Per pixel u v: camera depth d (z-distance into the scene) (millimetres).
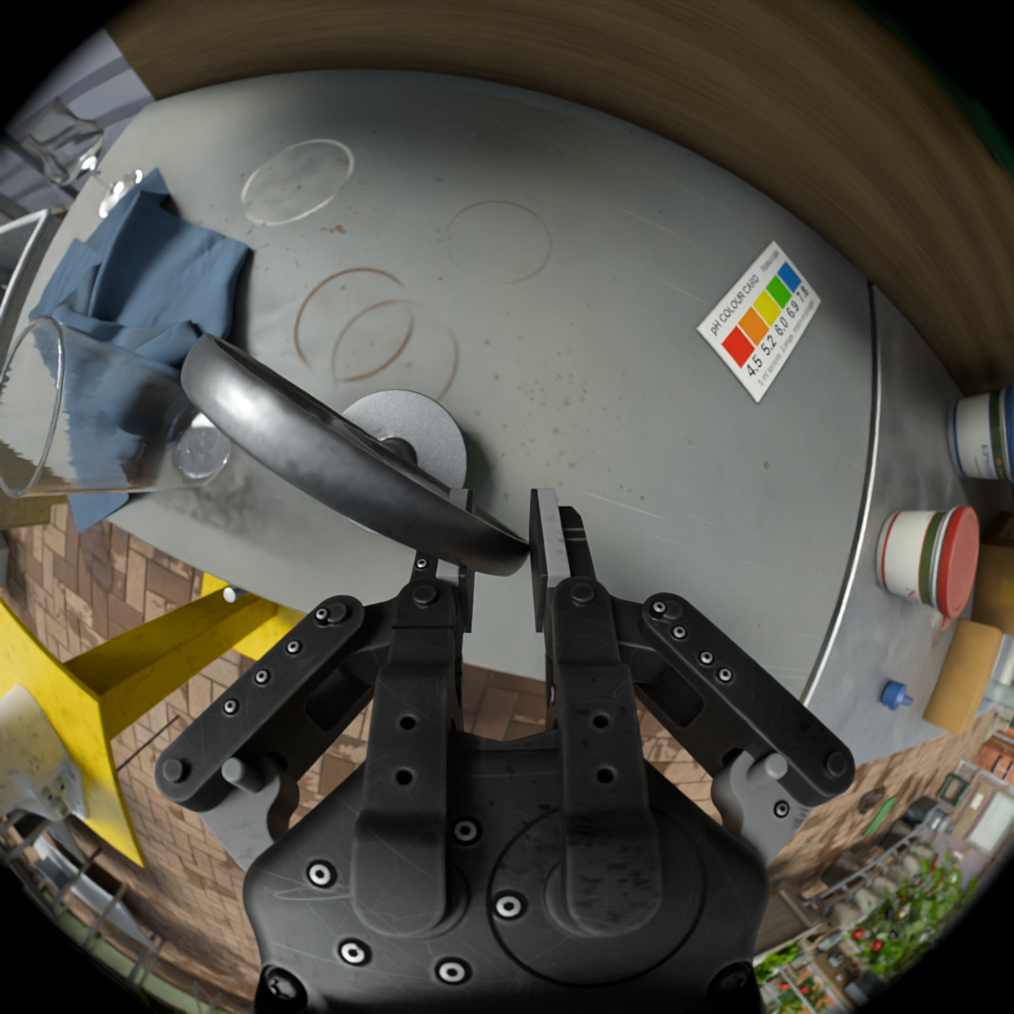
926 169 102
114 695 337
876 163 139
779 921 802
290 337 212
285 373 213
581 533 105
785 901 934
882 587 268
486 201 221
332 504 63
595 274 231
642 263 234
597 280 231
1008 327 148
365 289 216
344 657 72
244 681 60
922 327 272
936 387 283
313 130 203
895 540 246
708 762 65
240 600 817
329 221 210
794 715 53
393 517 69
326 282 213
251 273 206
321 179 207
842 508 261
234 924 999
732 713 57
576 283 230
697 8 93
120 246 161
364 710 1066
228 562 212
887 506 270
